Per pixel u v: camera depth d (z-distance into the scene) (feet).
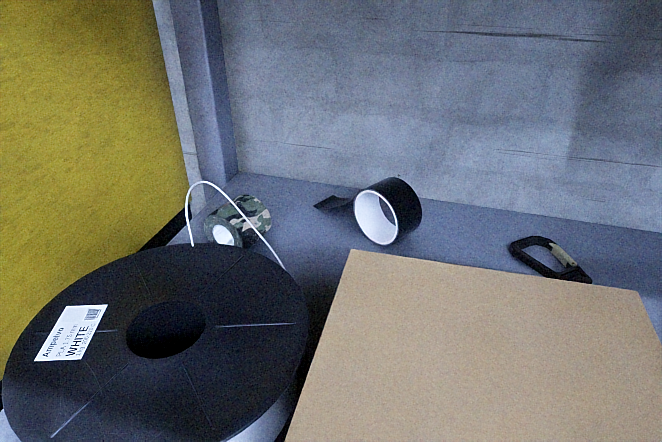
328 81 1.915
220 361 0.975
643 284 1.480
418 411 0.830
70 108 1.637
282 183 2.050
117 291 1.159
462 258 1.598
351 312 1.036
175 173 2.315
